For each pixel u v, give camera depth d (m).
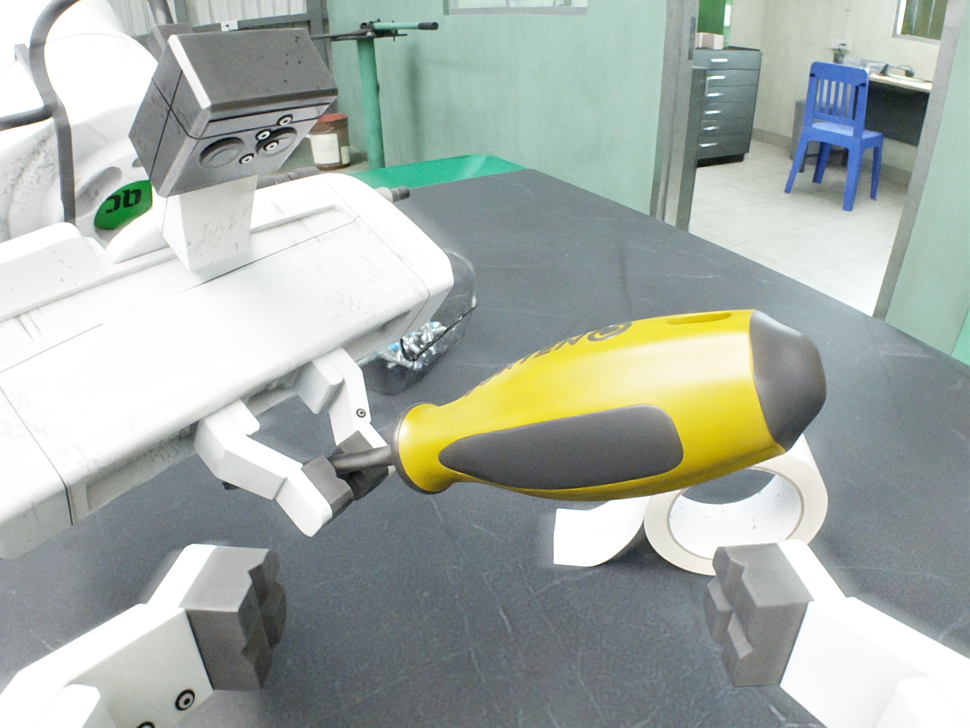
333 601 0.328
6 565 0.339
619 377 0.109
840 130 3.223
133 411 0.154
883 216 3.192
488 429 0.129
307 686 0.283
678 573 0.338
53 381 0.146
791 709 0.262
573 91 2.192
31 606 0.314
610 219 0.855
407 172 2.515
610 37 1.926
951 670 0.063
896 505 0.371
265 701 0.275
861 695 0.073
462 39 2.785
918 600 0.307
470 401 0.140
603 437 0.109
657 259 0.728
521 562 0.350
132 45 0.201
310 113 0.153
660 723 0.263
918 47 3.399
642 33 1.795
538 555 0.354
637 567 0.344
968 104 1.039
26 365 0.144
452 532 0.371
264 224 0.216
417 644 0.305
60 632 0.301
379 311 0.221
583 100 2.159
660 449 0.105
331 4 4.331
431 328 0.540
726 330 0.102
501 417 0.126
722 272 0.694
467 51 2.779
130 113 0.181
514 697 0.279
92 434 0.145
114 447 0.147
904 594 0.311
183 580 0.085
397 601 0.328
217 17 4.156
